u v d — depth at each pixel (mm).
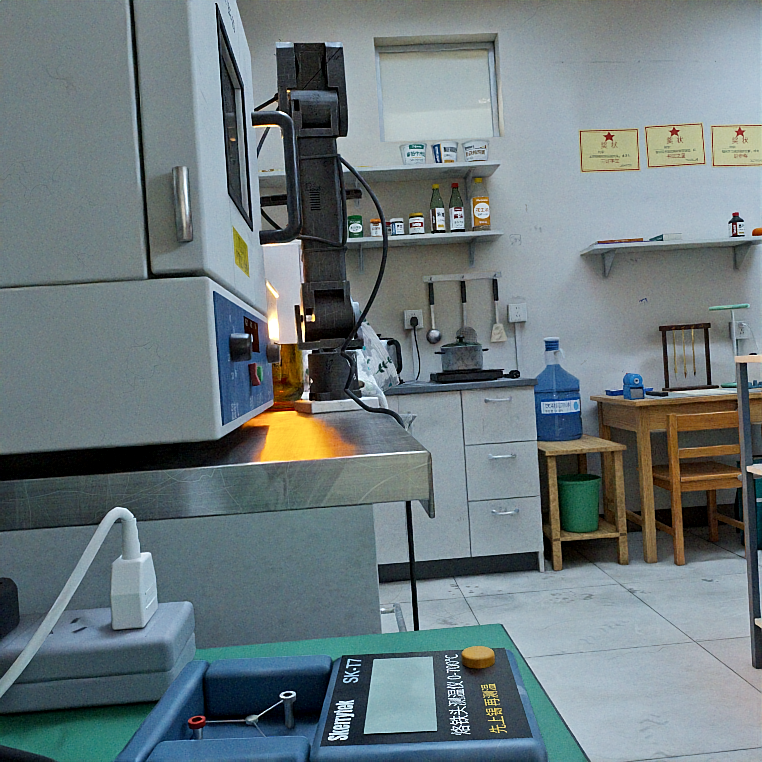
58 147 448
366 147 3541
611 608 2590
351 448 492
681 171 3636
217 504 446
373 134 3543
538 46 3586
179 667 344
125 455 541
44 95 447
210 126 502
